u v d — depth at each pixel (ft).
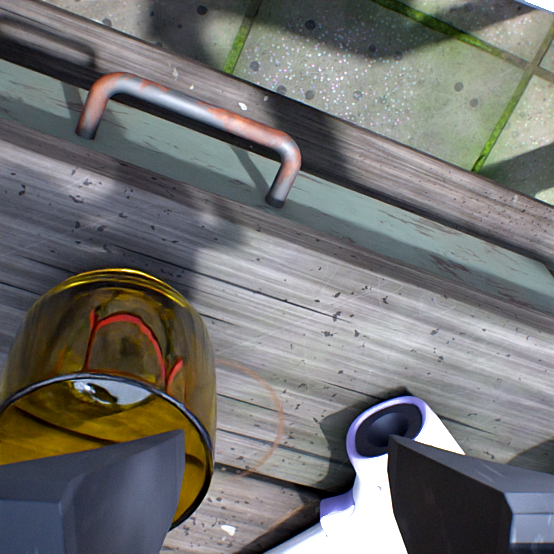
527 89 3.830
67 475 0.426
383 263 1.155
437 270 1.430
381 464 1.111
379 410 1.202
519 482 0.440
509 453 1.293
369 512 1.175
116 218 1.038
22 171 0.997
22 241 1.042
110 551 0.471
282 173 1.339
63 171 1.002
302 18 3.583
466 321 1.161
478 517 0.443
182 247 1.066
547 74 3.808
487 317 1.162
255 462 1.255
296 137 2.808
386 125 3.859
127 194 1.024
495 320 1.166
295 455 1.255
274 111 2.757
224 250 1.073
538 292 1.556
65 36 2.575
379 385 1.203
